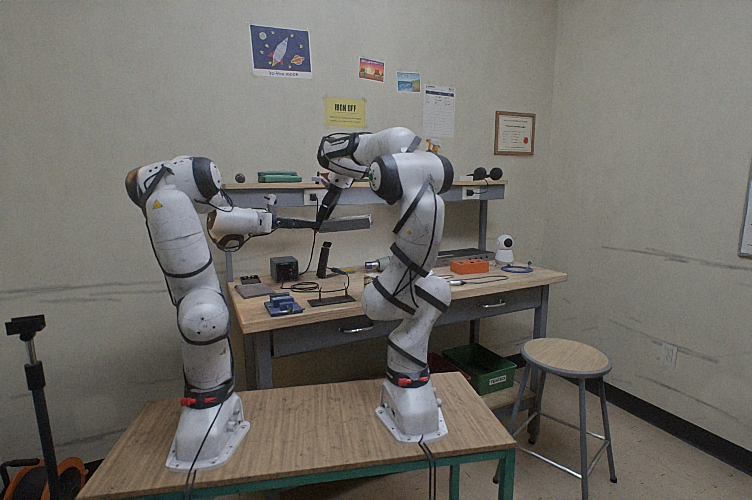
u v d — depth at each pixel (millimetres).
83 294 1622
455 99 2228
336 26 1887
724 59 1710
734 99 1690
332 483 1728
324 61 1888
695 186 1848
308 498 1647
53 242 1553
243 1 1704
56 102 1491
